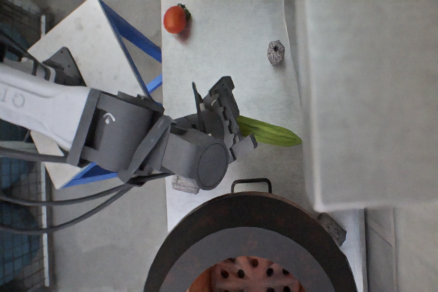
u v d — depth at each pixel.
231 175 0.706
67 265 1.479
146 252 1.482
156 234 1.486
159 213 1.492
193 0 0.730
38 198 1.498
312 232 0.414
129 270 1.477
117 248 1.483
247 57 0.721
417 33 0.093
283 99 0.715
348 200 0.090
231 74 0.719
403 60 0.092
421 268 0.399
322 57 0.092
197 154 0.318
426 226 0.382
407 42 0.092
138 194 1.498
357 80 0.092
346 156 0.091
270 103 0.715
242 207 0.416
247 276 0.564
